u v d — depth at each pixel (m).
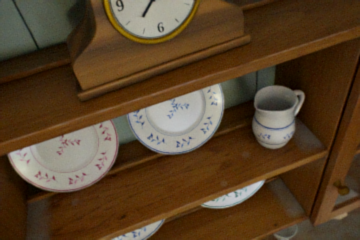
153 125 0.607
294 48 0.388
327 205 0.700
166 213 0.538
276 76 0.684
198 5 0.346
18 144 0.343
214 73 0.372
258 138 0.599
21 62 0.461
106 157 0.599
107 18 0.320
